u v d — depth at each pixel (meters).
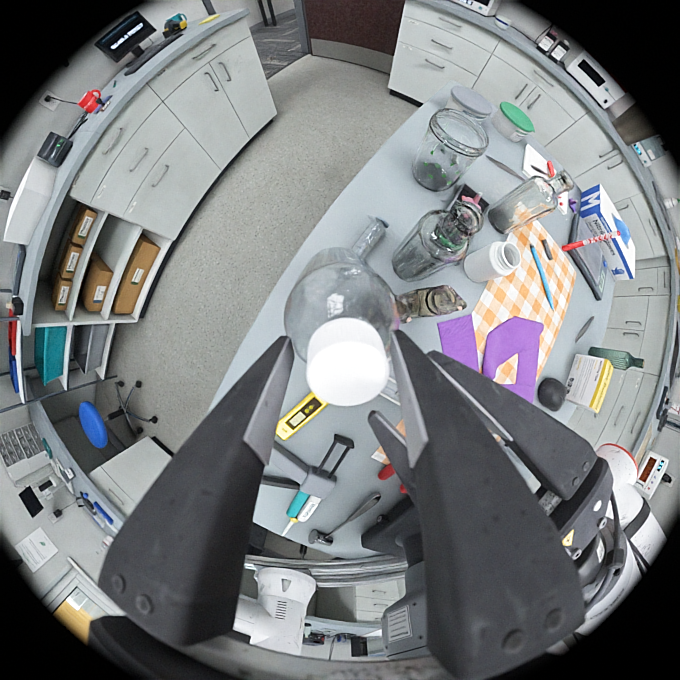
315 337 0.079
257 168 1.064
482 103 0.186
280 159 1.054
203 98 0.485
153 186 0.645
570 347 0.282
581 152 0.380
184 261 1.144
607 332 0.727
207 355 1.200
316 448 0.318
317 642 0.530
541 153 0.233
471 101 0.188
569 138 0.377
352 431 0.312
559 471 0.052
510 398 0.070
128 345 1.223
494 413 0.071
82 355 0.994
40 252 0.279
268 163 1.059
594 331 0.274
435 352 0.086
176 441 1.285
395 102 0.955
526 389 0.290
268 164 1.060
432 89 0.704
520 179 0.249
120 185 0.493
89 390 1.215
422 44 0.391
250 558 0.352
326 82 0.944
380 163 0.267
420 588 0.158
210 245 1.129
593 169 0.391
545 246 0.258
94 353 0.975
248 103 0.696
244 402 0.063
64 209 0.457
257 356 0.305
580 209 0.241
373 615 0.705
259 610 0.204
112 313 0.922
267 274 1.138
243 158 1.056
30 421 0.549
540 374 0.291
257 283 1.145
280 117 1.007
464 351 0.290
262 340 0.303
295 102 0.984
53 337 0.591
